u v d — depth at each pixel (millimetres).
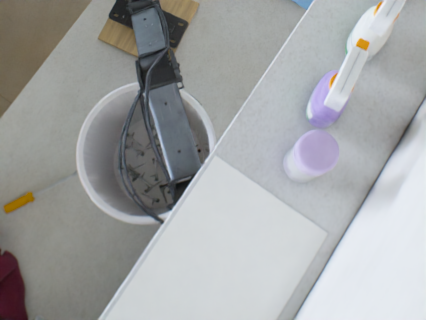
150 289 1028
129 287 1029
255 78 1675
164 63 1329
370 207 992
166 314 1018
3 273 1488
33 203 1587
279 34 1708
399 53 1140
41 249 1556
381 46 1057
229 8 1729
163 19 1458
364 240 891
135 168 1595
